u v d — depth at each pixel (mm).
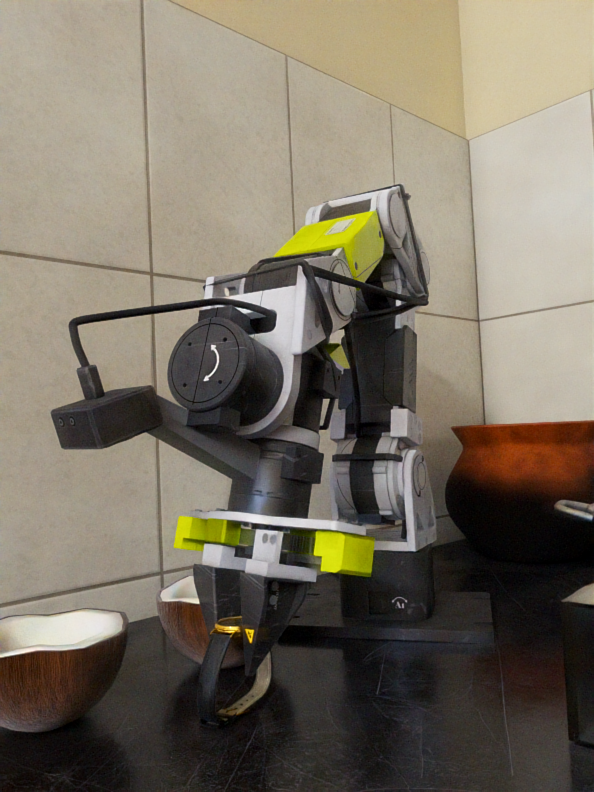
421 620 559
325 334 430
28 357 578
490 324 1051
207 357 381
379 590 568
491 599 651
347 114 883
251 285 463
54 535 583
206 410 374
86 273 619
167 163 687
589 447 809
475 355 1055
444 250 1015
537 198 992
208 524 443
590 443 813
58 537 586
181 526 481
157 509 654
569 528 763
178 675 482
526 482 771
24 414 573
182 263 692
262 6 805
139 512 640
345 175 873
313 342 415
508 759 341
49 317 593
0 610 549
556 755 343
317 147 840
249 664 396
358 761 346
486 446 820
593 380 931
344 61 901
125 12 665
